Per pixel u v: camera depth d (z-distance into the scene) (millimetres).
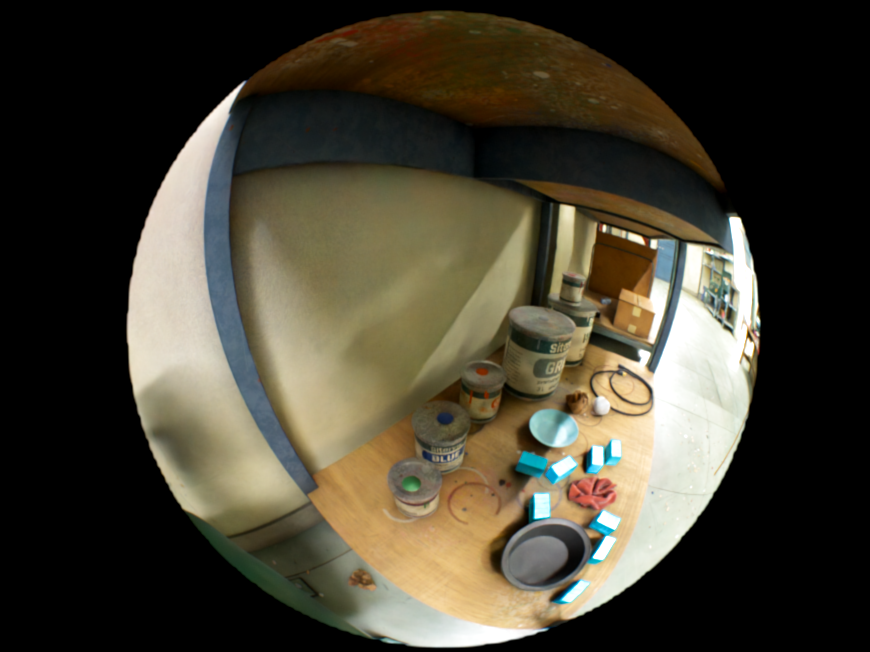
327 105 180
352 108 208
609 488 313
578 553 204
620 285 1603
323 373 377
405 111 267
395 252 419
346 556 352
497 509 339
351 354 413
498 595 174
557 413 530
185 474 133
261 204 216
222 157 107
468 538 288
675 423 659
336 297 358
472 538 288
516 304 911
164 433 111
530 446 467
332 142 218
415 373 569
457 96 238
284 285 285
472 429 516
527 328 536
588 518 284
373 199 347
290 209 253
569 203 712
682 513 218
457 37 77
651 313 993
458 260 562
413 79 181
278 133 157
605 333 1169
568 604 99
